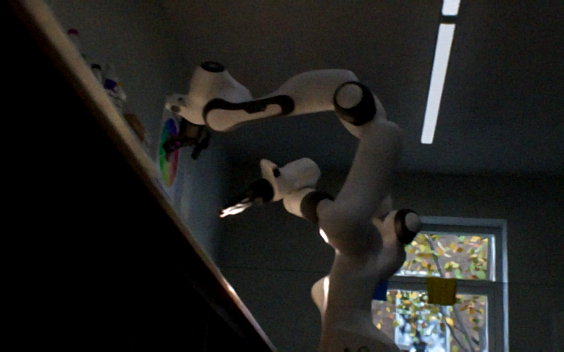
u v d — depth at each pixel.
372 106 1.911
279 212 5.701
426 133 4.888
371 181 1.864
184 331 2.407
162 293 1.875
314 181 2.461
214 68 2.129
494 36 3.883
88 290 1.918
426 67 4.232
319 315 5.398
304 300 5.447
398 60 4.186
